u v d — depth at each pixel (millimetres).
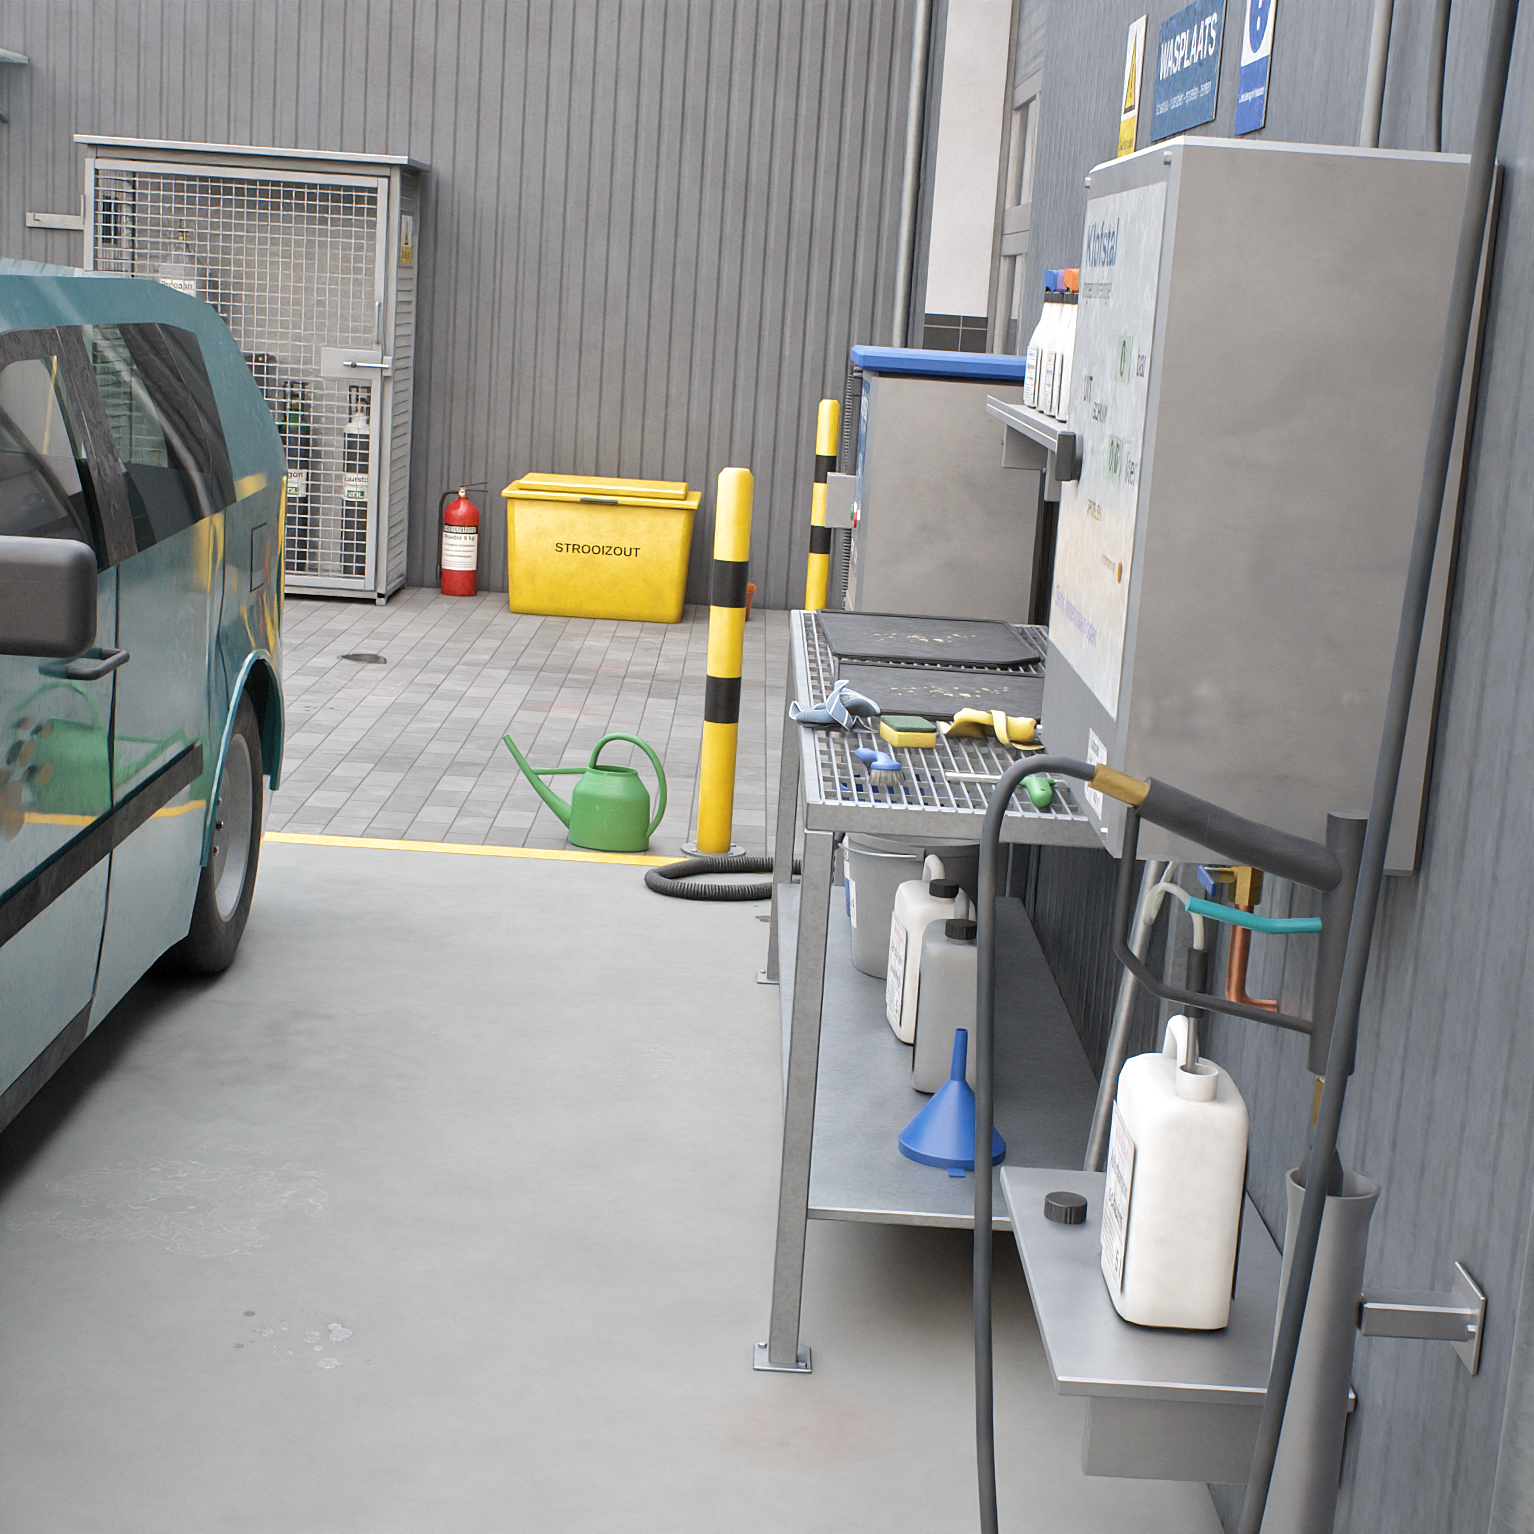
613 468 11174
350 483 10911
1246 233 2228
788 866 5231
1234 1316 2624
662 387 11102
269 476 5110
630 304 11029
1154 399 2261
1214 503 2277
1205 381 2255
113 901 4071
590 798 6359
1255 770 2326
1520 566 2108
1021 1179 2991
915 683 4251
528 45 10809
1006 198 9877
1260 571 2289
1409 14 2598
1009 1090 3961
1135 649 2303
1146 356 2293
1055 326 4594
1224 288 2238
